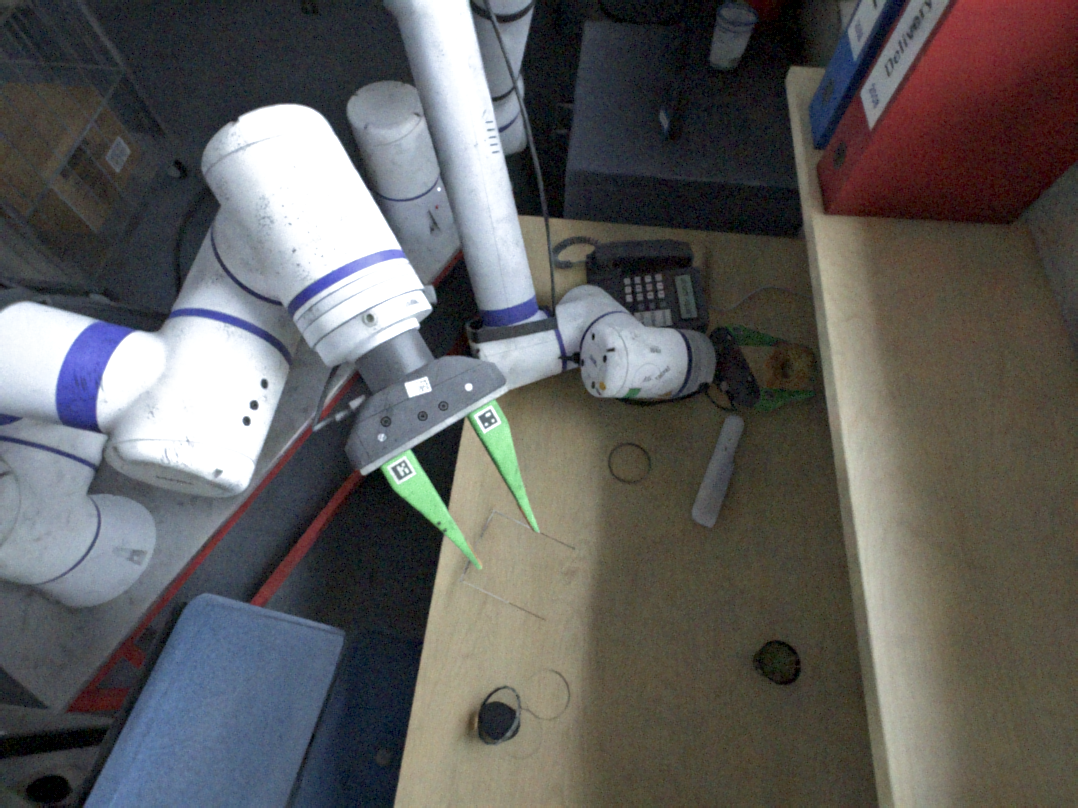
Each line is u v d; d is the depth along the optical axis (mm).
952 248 585
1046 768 385
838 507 867
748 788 708
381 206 1259
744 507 866
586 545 840
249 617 726
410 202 1230
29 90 1781
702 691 755
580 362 793
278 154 373
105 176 1852
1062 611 429
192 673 635
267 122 371
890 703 401
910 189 567
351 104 1100
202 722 655
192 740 645
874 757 401
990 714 399
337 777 933
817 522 856
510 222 733
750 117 1151
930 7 445
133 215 1885
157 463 391
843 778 713
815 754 724
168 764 616
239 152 370
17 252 1804
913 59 463
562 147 2265
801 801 702
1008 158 527
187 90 2407
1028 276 569
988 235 593
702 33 1273
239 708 733
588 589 812
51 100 1761
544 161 2230
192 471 400
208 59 2500
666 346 742
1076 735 393
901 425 497
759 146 1114
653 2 2508
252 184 374
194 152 2243
